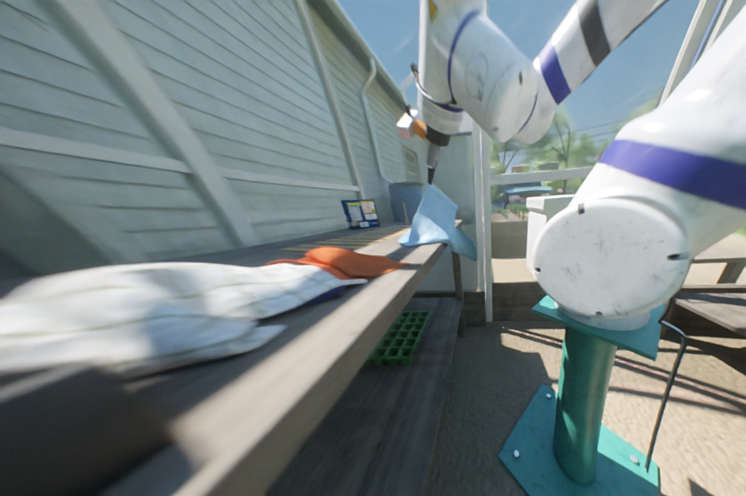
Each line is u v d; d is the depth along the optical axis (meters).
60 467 0.101
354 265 0.332
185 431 0.125
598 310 0.260
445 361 0.783
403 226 0.947
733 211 0.193
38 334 0.177
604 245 0.233
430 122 0.424
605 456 0.738
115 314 0.170
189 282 0.206
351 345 0.177
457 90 0.343
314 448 0.558
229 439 0.117
